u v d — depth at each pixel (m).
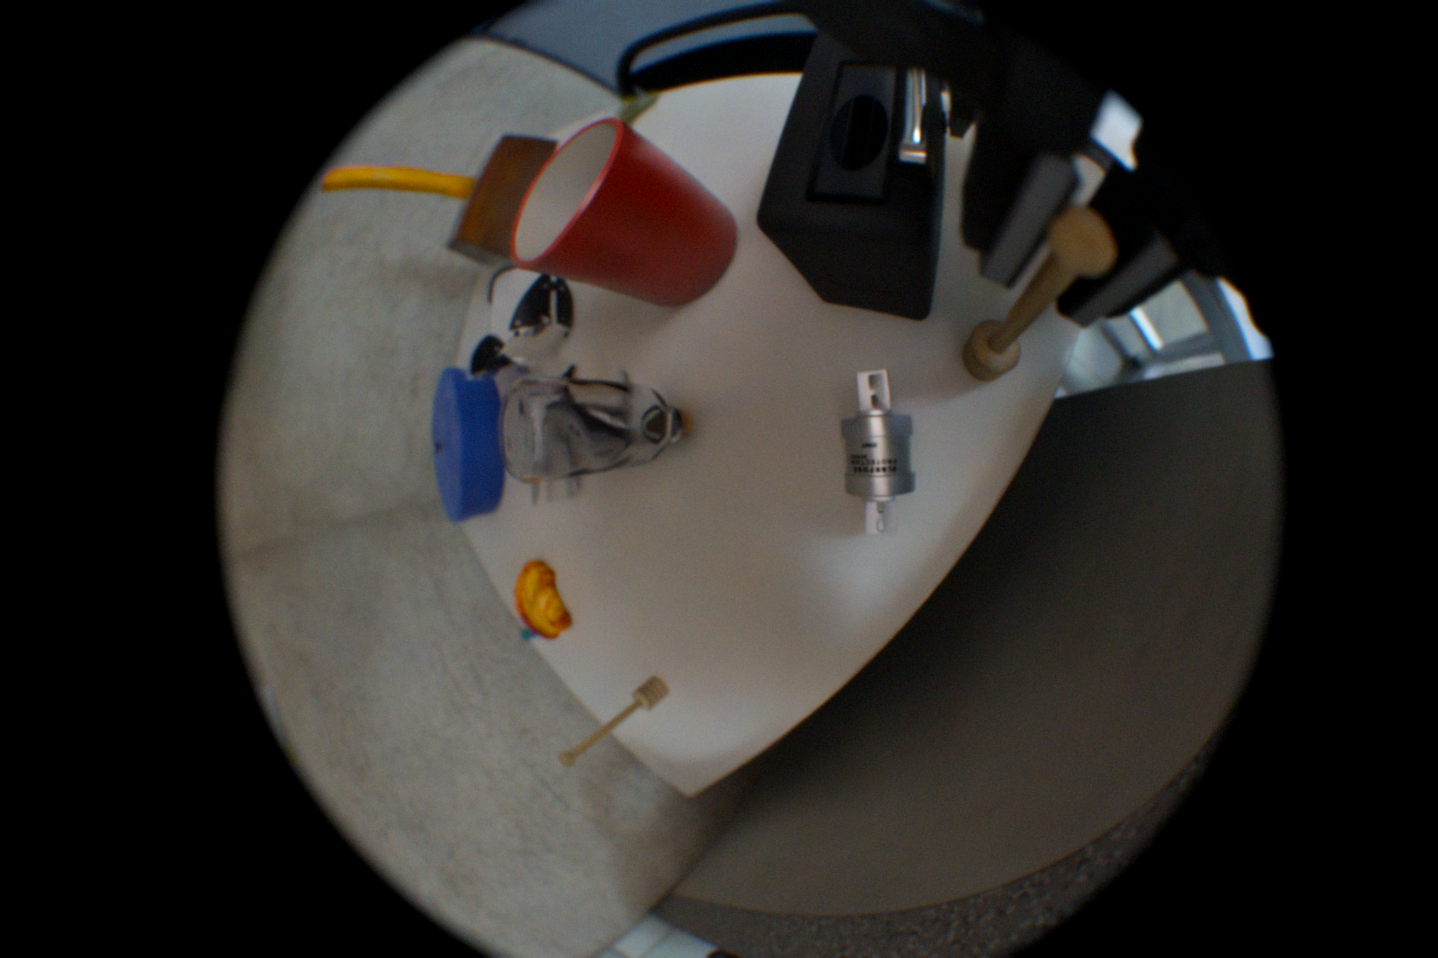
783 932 0.055
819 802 0.176
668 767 0.277
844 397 0.146
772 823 0.197
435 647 0.281
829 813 0.152
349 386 0.226
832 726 0.296
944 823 0.072
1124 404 0.106
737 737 0.215
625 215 0.093
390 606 0.267
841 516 0.155
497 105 0.134
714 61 0.143
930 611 0.285
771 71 0.153
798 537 0.167
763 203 0.074
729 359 0.168
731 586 0.191
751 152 0.137
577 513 0.250
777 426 0.163
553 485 0.262
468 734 0.221
